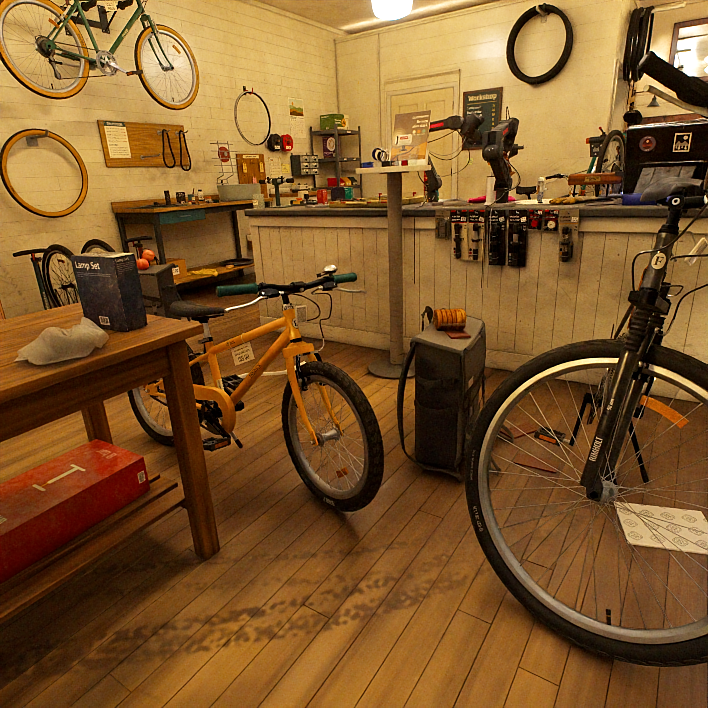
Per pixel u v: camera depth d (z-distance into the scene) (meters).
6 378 0.991
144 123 4.661
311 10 5.947
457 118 2.727
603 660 1.140
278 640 1.229
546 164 5.811
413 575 1.407
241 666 1.168
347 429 2.234
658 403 1.112
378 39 6.434
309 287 1.658
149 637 1.254
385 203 2.951
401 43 6.300
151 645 1.232
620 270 2.343
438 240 2.797
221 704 1.085
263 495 1.796
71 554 1.261
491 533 1.341
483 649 1.180
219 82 5.313
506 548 1.315
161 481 1.552
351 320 3.306
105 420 1.678
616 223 2.280
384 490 1.791
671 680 1.089
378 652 1.185
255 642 1.227
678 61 6.456
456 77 6.046
